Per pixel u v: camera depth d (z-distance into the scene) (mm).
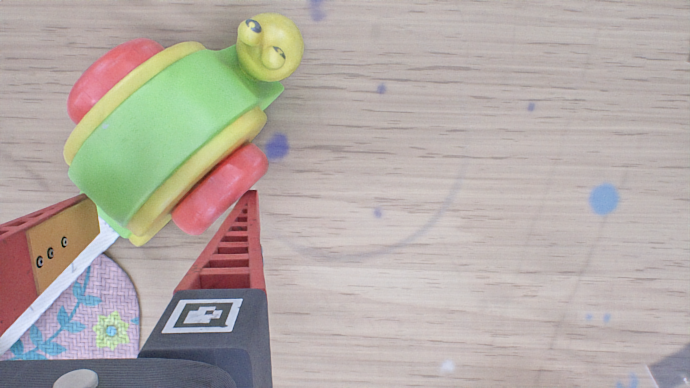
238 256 135
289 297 241
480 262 240
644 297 241
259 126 198
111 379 80
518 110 233
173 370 83
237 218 170
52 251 174
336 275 240
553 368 245
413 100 232
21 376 81
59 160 235
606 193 236
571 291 241
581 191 236
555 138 234
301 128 233
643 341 243
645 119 233
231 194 187
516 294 241
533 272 240
